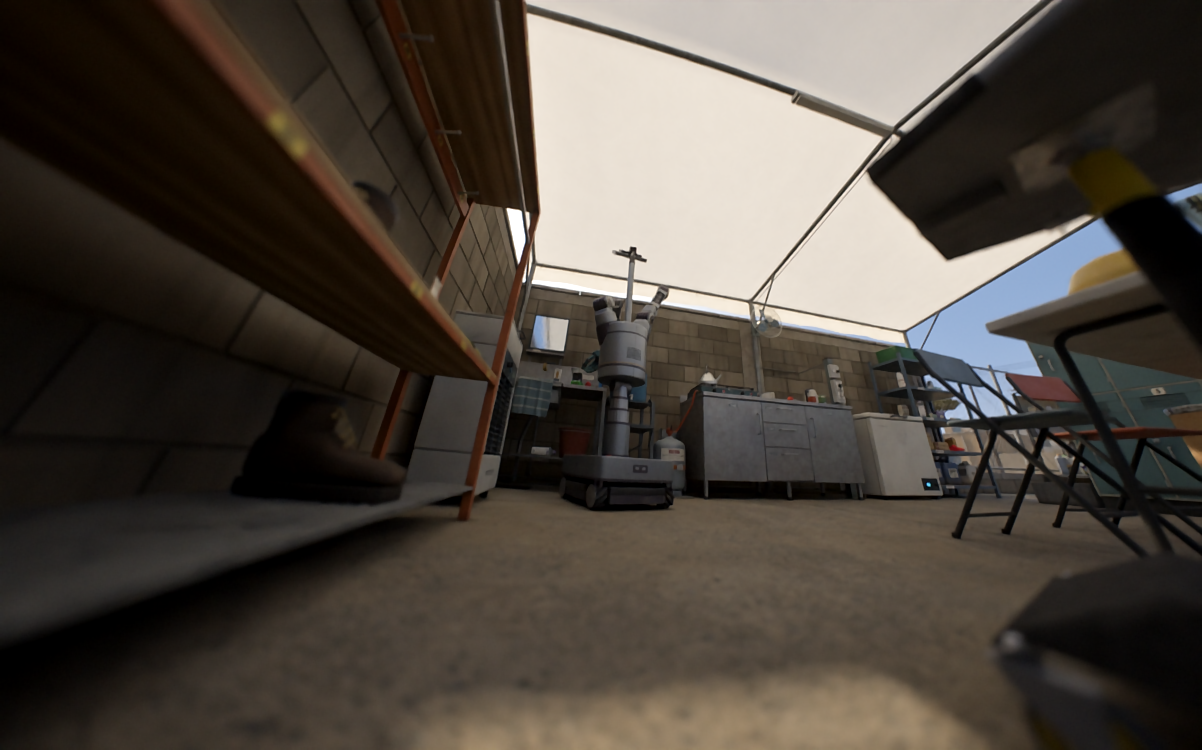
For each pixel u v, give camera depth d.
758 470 2.510
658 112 2.188
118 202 0.375
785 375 3.856
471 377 1.222
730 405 2.679
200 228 0.422
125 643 0.286
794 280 3.721
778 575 0.681
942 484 3.151
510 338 1.654
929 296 3.881
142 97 0.250
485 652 0.347
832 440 2.782
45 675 0.237
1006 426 1.151
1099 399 2.349
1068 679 0.220
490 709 0.265
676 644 0.394
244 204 0.375
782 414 2.765
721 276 3.687
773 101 2.117
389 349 0.941
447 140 1.382
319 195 0.359
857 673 0.341
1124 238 0.342
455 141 1.268
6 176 0.326
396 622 0.388
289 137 0.275
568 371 3.042
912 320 4.368
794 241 3.213
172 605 0.360
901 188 0.494
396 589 0.482
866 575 0.688
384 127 0.968
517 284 1.438
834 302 4.020
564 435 2.490
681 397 3.208
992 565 0.770
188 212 0.391
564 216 3.007
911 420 3.113
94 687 0.233
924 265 3.357
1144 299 0.697
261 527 0.363
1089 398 0.802
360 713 0.245
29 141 0.290
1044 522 1.521
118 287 0.435
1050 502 2.601
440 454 1.329
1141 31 0.286
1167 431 1.141
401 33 0.827
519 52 0.962
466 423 1.404
